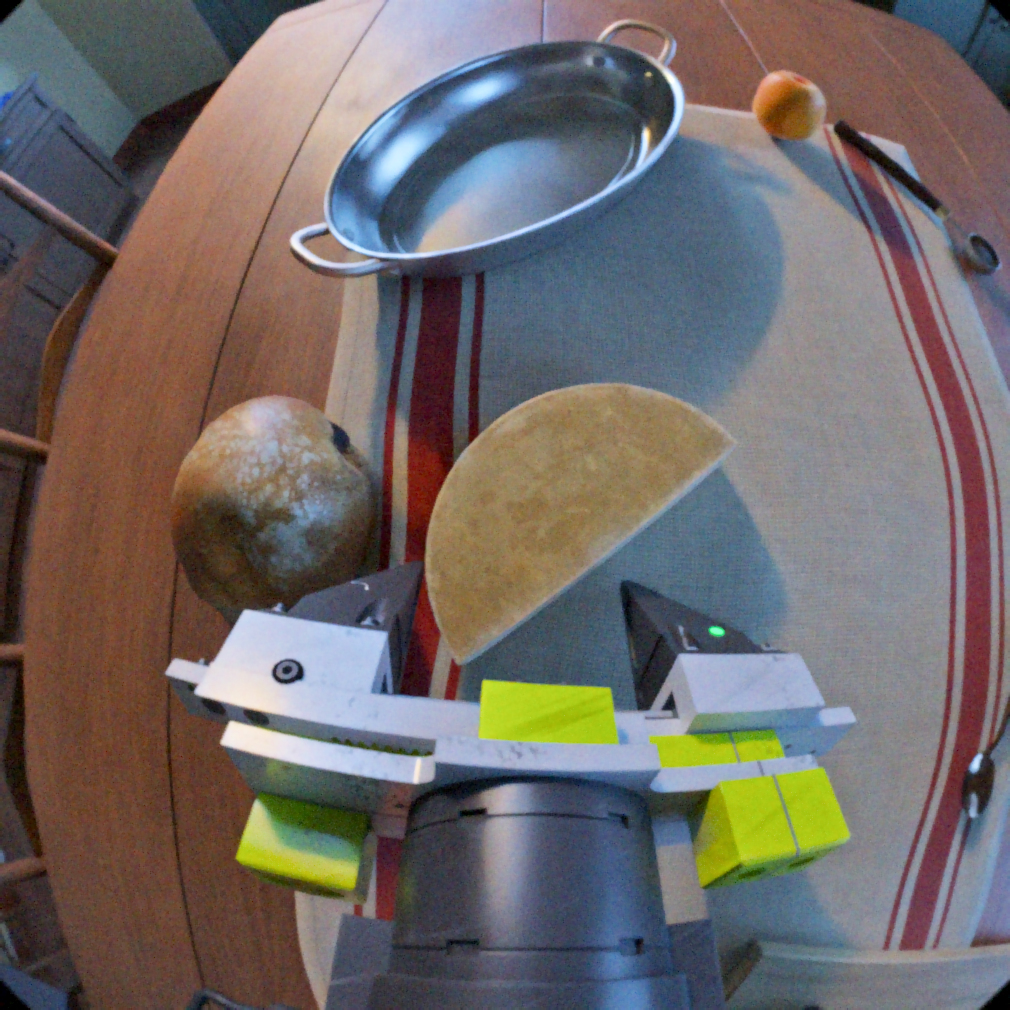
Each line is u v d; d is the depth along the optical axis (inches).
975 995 3.31
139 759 8.05
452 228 9.37
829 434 7.48
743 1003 4.90
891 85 9.31
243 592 6.60
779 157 8.90
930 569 6.65
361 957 2.31
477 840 2.78
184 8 42.01
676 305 8.39
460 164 9.84
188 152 12.71
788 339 7.94
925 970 4.12
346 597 5.53
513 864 2.57
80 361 10.99
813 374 7.74
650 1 11.42
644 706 5.53
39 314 45.15
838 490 7.26
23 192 14.22
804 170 8.74
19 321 41.88
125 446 9.80
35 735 8.64
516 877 2.49
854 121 9.04
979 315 7.41
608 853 2.71
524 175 9.48
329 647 4.39
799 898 5.75
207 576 6.48
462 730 3.75
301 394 9.18
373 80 11.75
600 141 9.48
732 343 8.08
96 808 7.94
